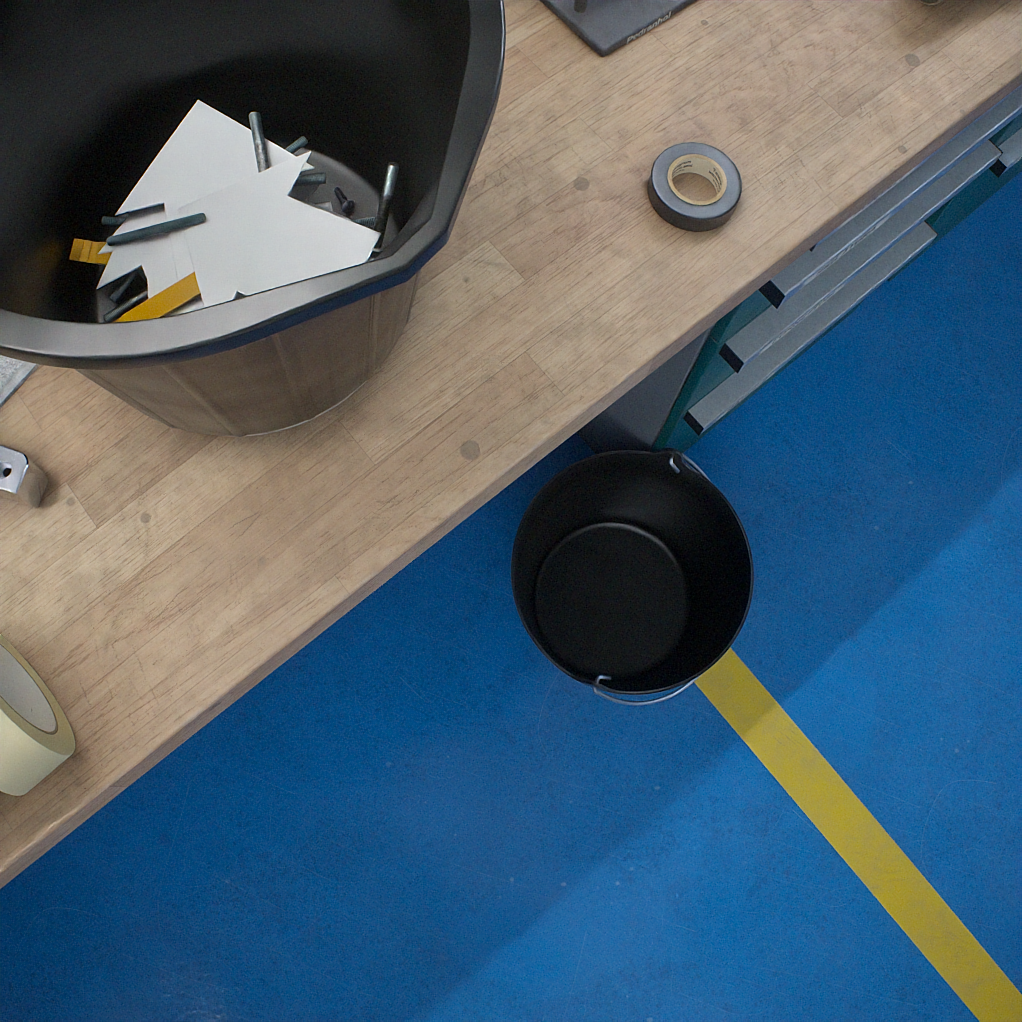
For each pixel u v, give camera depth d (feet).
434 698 4.962
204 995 4.542
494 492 2.262
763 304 3.399
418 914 4.686
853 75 2.503
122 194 2.222
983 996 4.639
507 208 2.352
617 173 2.389
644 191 2.378
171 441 2.174
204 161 2.083
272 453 2.174
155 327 1.302
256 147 2.069
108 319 2.151
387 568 2.142
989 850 4.837
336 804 4.810
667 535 5.117
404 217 2.229
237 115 2.227
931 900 4.764
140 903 4.643
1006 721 5.015
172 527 2.123
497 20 1.454
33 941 4.567
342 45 1.969
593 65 2.474
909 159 2.449
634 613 5.091
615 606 5.097
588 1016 4.583
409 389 2.223
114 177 2.173
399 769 4.865
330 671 4.978
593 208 2.360
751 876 4.780
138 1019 4.495
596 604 5.096
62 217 2.057
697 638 4.801
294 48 2.031
